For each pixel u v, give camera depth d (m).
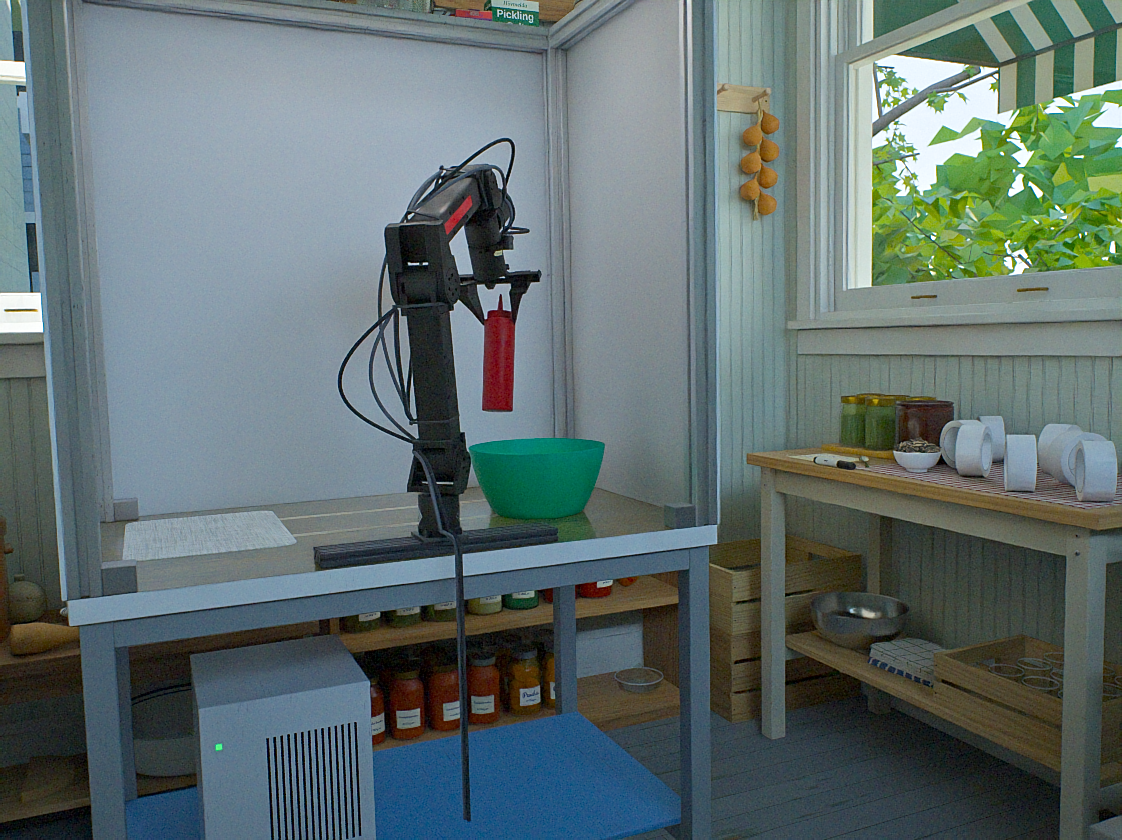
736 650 2.567
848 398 2.411
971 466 1.942
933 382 2.481
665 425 1.696
